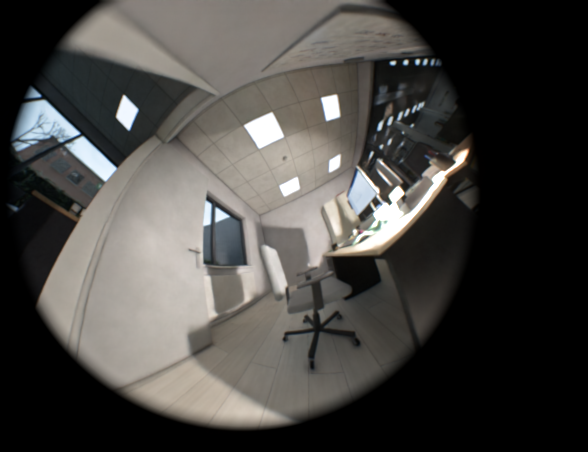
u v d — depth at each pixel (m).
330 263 0.784
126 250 0.269
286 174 2.522
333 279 0.399
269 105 1.297
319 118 1.362
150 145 0.759
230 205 2.352
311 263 1.954
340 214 1.825
